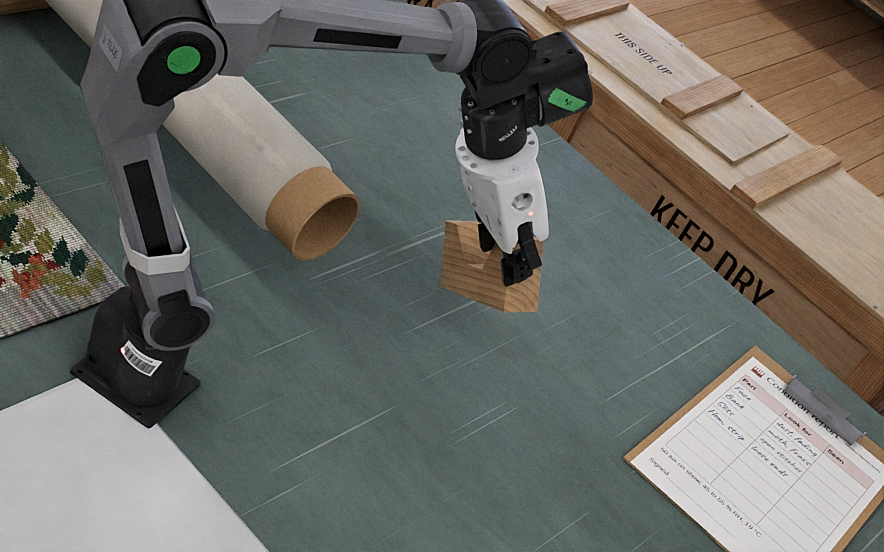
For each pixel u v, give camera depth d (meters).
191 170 1.379
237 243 1.317
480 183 1.088
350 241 1.385
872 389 2.672
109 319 1.071
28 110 1.357
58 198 1.272
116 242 1.254
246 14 0.832
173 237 0.969
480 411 1.258
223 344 1.202
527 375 1.323
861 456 1.416
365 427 1.187
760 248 2.762
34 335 1.129
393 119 1.596
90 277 1.202
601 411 1.322
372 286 1.342
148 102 0.839
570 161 1.672
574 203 1.600
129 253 0.976
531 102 1.029
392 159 1.530
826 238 2.765
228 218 1.341
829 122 4.144
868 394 2.682
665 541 1.215
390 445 1.182
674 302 1.516
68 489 1.021
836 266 2.691
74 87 1.415
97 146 1.353
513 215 1.085
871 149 4.105
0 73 1.387
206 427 1.120
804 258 2.693
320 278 1.322
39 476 1.021
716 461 1.322
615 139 2.976
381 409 1.212
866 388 2.681
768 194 2.779
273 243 1.337
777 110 4.074
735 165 2.866
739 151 2.897
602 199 1.630
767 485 1.323
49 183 1.284
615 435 1.302
